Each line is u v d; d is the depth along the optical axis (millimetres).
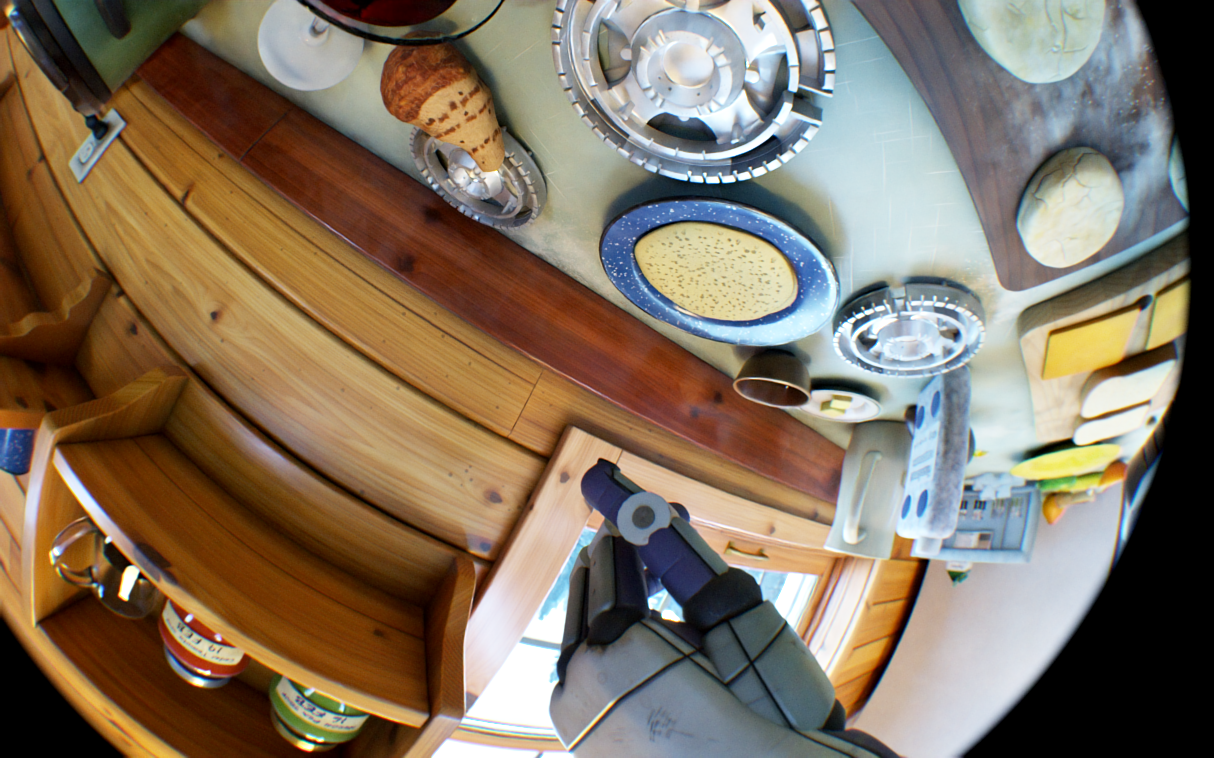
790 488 416
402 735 97
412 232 353
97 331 207
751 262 209
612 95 170
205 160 313
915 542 364
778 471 396
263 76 331
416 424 314
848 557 487
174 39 313
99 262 228
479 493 309
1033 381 103
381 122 308
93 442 111
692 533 78
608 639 57
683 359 403
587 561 105
